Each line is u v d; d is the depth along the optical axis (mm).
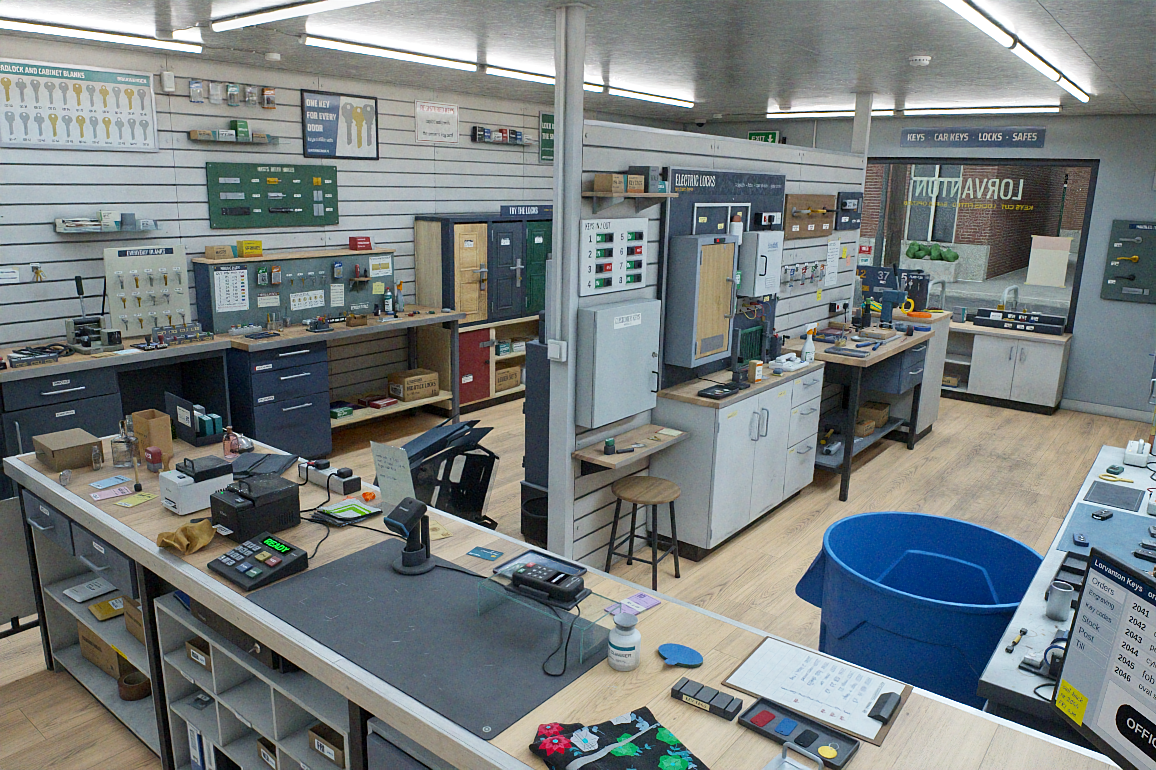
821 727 1486
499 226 6319
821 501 4814
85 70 4229
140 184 4566
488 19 3418
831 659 1713
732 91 5785
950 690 2123
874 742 1453
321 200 5471
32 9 3300
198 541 2133
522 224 6519
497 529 4323
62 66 4137
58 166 4215
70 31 3669
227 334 4871
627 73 4995
